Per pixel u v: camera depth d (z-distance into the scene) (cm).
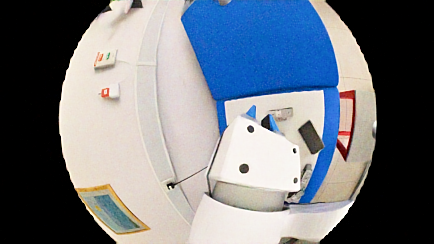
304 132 26.5
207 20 30.3
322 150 21.1
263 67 31.1
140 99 33.4
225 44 34.5
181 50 50.7
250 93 41.5
